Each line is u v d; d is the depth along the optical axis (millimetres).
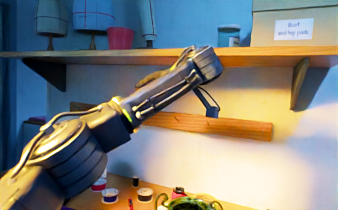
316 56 525
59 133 285
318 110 740
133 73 1020
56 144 271
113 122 328
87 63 1057
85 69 1132
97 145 319
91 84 1121
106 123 324
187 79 388
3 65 2175
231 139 858
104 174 1019
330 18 522
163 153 978
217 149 882
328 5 520
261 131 795
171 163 965
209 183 902
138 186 953
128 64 991
